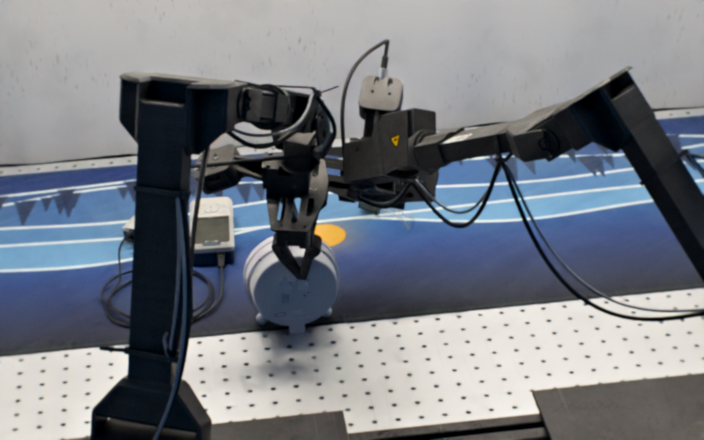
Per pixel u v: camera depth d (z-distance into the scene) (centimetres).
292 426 153.4
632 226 193.9
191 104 123.6
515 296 180.8
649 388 157.3
